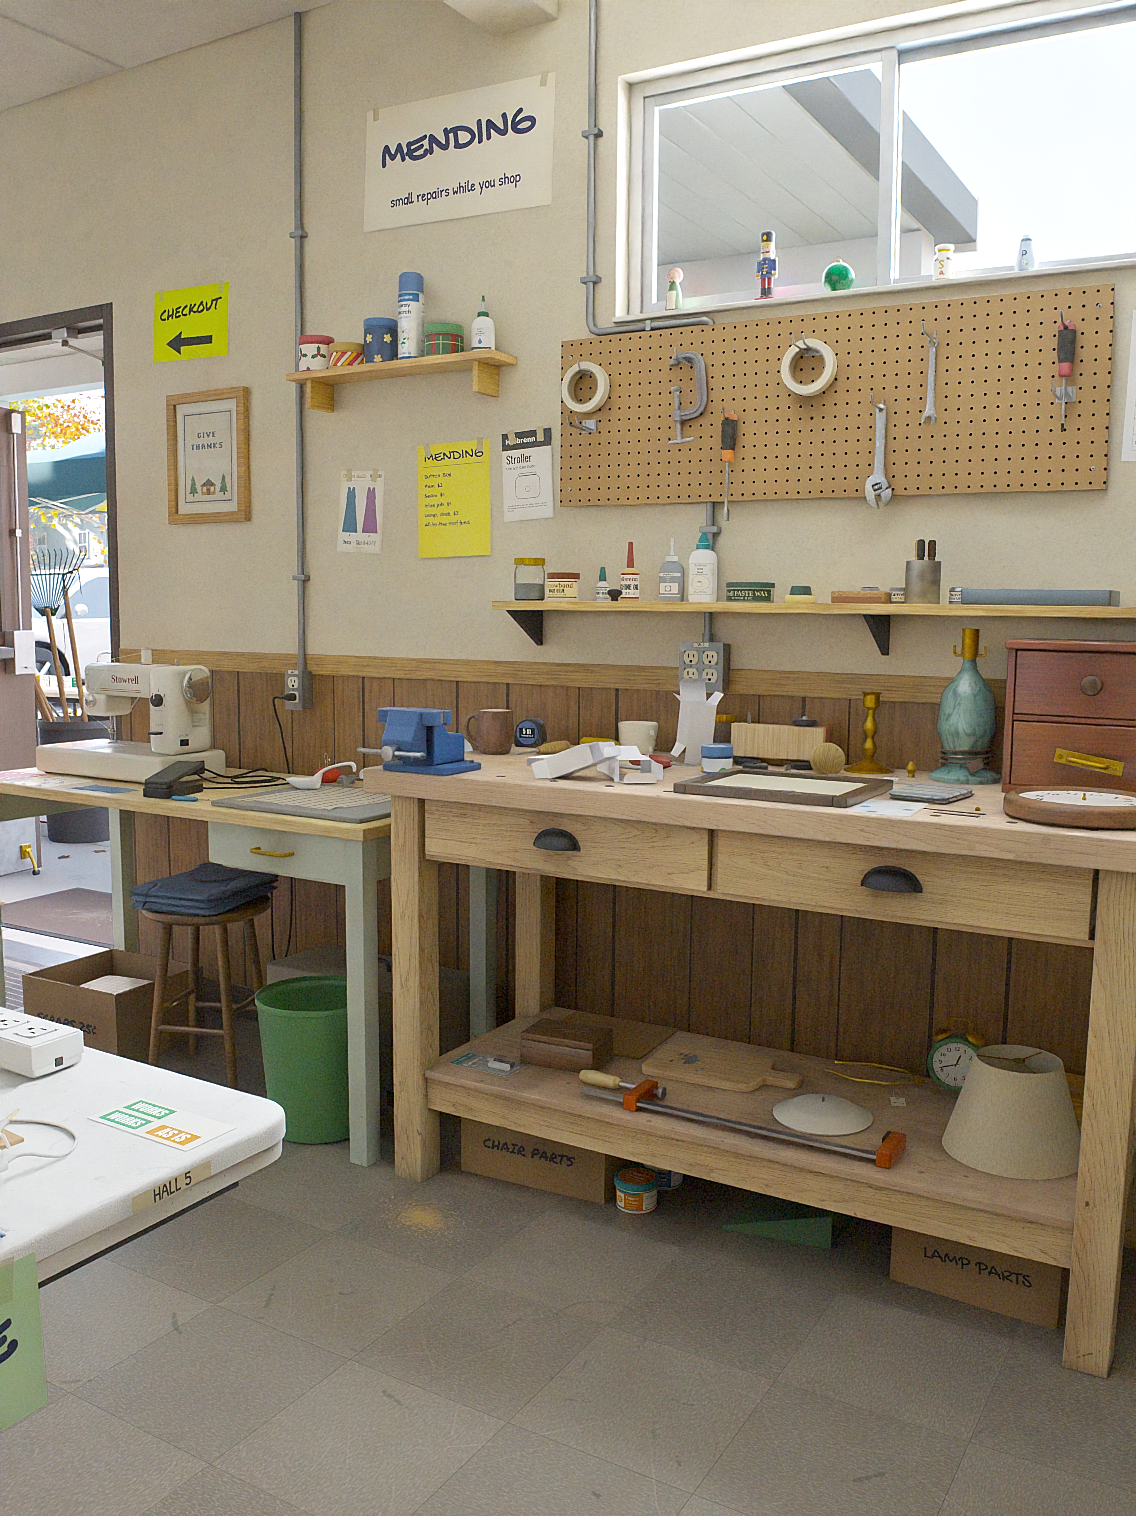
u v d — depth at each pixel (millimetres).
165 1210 1038
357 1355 2015
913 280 2601
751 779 2359
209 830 2872
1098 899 1894
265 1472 1728
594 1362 2004
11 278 3898
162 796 2955
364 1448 1785
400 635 3245
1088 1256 1950
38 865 5673
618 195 2819
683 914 2905
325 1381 1943
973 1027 2587
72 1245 956
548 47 2864
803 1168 2211
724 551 2768
